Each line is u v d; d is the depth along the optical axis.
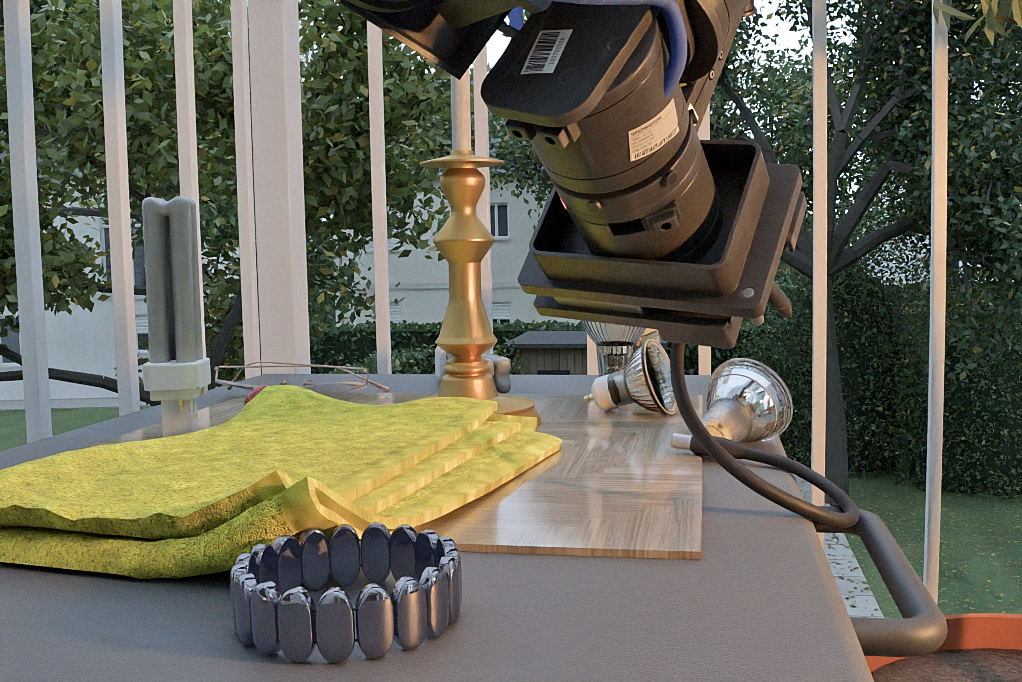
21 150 0.637
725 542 0.364
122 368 0.760
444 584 0.278
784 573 0.328
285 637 0.262
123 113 0.749
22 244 0.643
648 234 0.371
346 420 0.534
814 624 0.283
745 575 0.327
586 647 0.271
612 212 0.361
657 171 0.354
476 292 0.597
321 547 0.320
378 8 0.330
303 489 0.315
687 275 0.374
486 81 0.335
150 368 0.560
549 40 0.333
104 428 0.634
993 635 0.894
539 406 0.672
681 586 0.318
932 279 0.930
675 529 0.372
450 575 0.284
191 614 0.301
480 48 0.361
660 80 0.328
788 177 0.396
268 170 1.025
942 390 0.936
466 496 0.405
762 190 0.392
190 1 0.847
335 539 0.322
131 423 0.651
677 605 0.301
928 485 0.948
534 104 0.319
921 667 0.859
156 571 0.328
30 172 0.643
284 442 0.475
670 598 0.307
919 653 0.307
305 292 1.065
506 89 0.329
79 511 0.342
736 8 0.355
